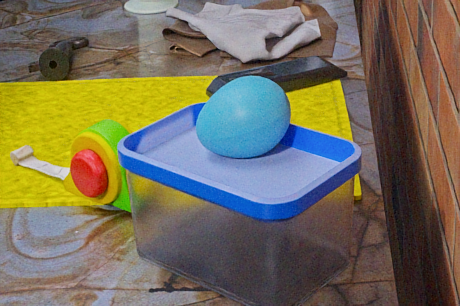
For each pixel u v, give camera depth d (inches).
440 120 42.69
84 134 34.23
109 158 33.70
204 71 47.18
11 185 36.69
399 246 65.37
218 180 29.77
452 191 38.98
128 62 48.81
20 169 37.90
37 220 34.52
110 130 34.19
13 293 30.36
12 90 45.56
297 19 51.08
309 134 31.02
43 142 40.09
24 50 51.18
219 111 30.12
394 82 68.74
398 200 65.94
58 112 42.90
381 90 83.23
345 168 28.65
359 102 42.85
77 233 33.56
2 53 50.91
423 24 49.37
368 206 34.35
